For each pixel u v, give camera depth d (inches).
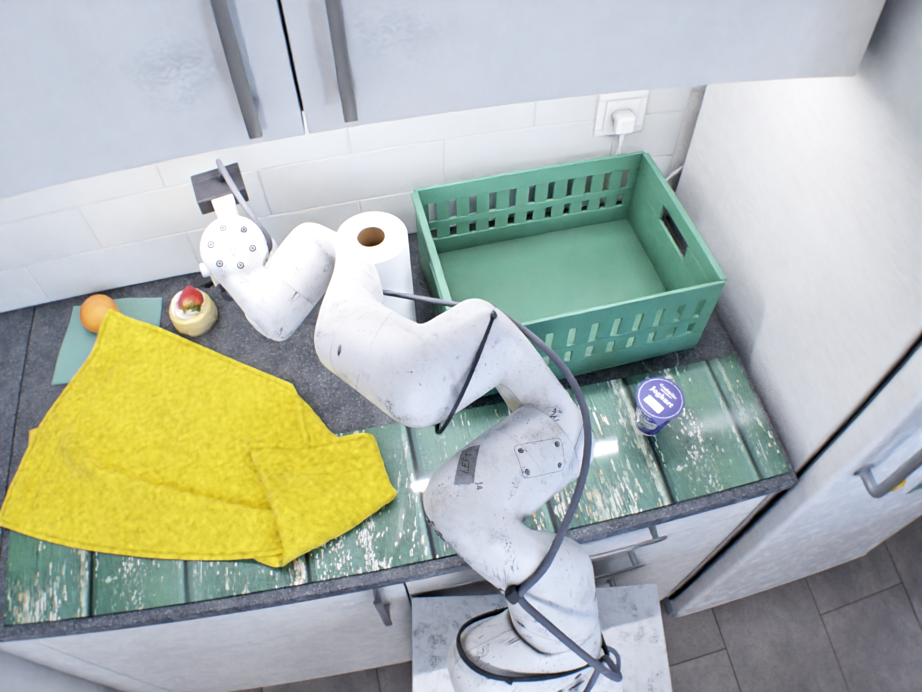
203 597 34.09
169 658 44.35
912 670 61.48
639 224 46.95
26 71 18.99
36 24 17.86
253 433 39.65
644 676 37.43
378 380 23.13
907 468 30.61
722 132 40.52
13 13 17.34
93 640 37.73
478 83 23.65
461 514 21.19
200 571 34.91
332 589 34.57
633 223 47.93
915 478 41.42
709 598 58.58
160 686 52.62
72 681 44.96
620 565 46.81
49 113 20.44
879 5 23.42
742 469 37.91
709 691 62.23
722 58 24.64
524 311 44.19
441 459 38.69
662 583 56.66
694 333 41.36
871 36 25.77
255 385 41.57
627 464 38.30
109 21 18.54
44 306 45.70
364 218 37.48
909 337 27.62
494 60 22.98
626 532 37.12
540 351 38.52
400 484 37.83
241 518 35.90
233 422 40.10
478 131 42.48
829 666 62.70
